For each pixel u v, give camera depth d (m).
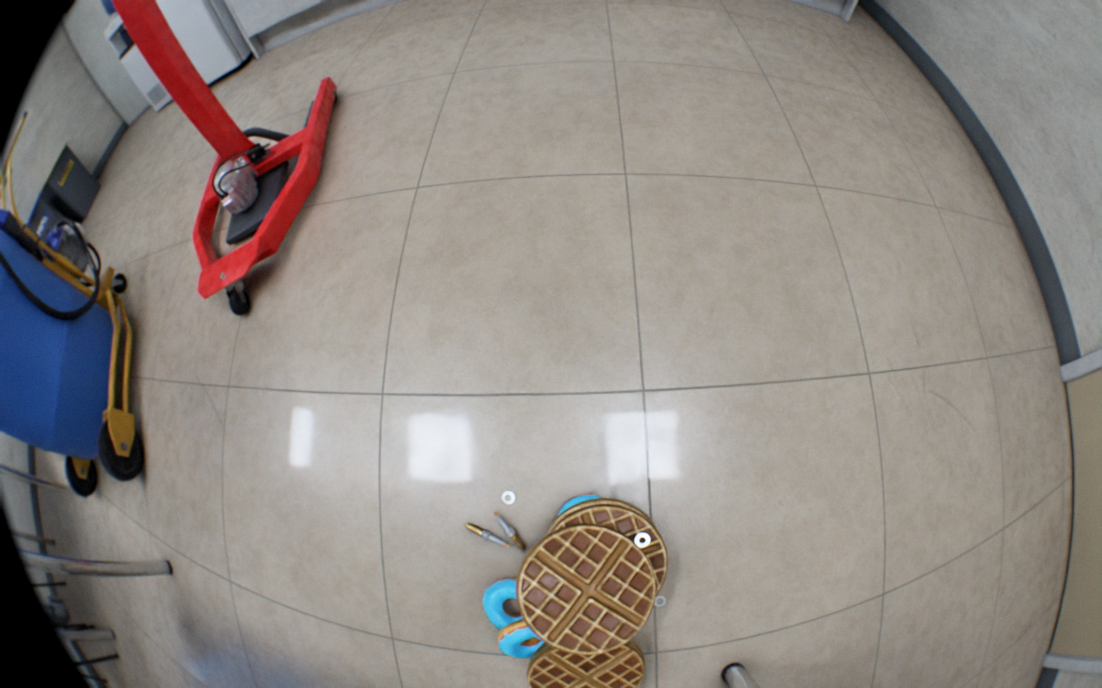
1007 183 0.852
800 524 0.563
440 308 0.669
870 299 0.709
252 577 0.461
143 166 0.884
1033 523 0.523
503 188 0.760
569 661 0.420
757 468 0.596
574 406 0.622
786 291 0.705
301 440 0.573
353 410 0.600
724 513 0.571
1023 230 0.819
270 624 0.430
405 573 0.513
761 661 0.477
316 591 0.478
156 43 0.218
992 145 0.877
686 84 0.902
